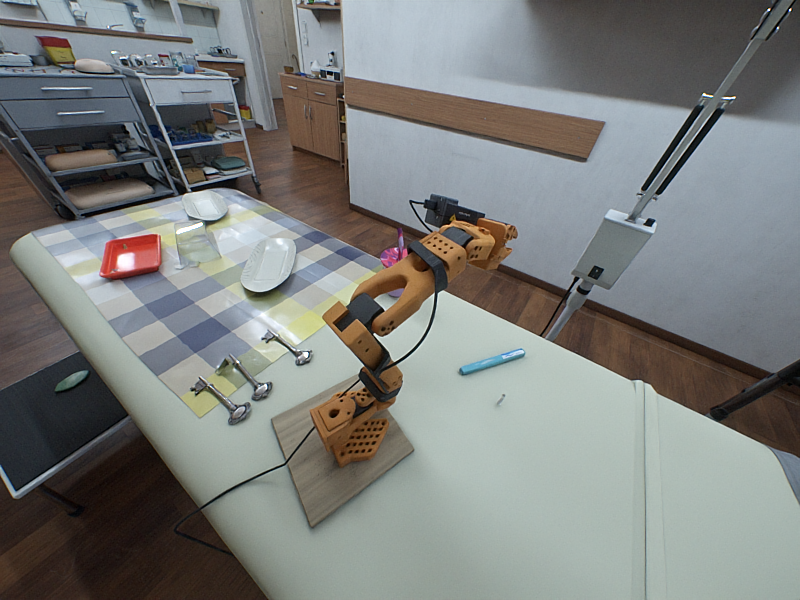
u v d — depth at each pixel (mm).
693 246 1341
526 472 406
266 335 541
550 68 1306
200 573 748
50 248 687
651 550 354
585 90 1277
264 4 5830
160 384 456
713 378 1429
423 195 2041
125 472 900
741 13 962
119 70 1637
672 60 1095
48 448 738
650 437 468
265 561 321
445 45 1494
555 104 1362
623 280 1585
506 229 354
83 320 543
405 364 529
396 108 1805
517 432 450
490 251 337
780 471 442
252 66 3880
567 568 331
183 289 623
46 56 1677
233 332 546
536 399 499
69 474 882
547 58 1295
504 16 1305
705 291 1402
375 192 2282
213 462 382
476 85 1507
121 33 1862
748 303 1334
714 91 1076
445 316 638
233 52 3966
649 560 347
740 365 1466
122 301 580
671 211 1322
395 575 313
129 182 1979
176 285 630
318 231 883
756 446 474
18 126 1427
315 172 3175
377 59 1732
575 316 1697
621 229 633
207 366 485
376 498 366
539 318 1652
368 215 2440
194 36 3754
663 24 1064
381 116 1911
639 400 519
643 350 1533
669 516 382
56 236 726
